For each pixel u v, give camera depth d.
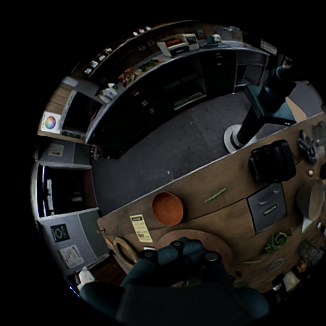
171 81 0.740
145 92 0.699
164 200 0.340
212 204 0.309
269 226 0.244
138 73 0.480
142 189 1.469
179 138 1.297
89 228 1.408
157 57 0.460
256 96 0.317
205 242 0.277
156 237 0.371
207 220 0.312
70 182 2.714
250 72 0.863
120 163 1.648
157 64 0.435
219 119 1.139
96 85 0.398
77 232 0.991
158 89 0.732
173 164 1.318
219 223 0.301
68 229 0.759
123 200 1.619
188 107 1.262
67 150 1.199
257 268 0.232
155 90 0.730
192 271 0.082
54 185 1.582
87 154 2.039
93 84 0.342
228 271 0.277
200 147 1.216
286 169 0.124
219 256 0.070
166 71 0.666
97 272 0.821
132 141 1.405
